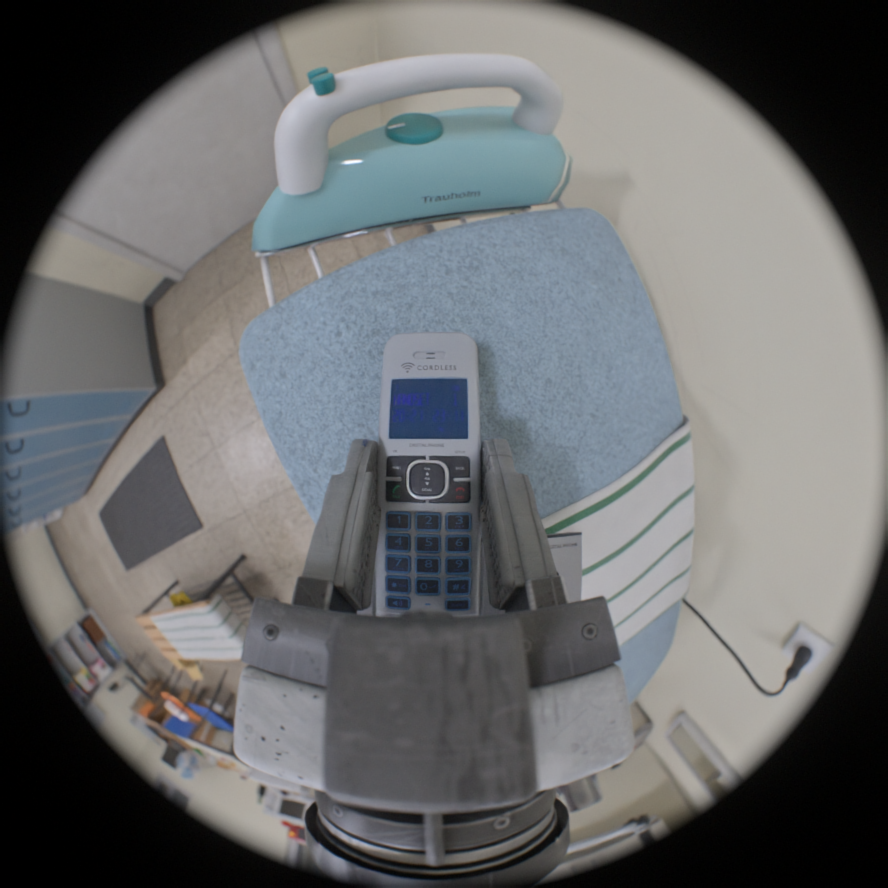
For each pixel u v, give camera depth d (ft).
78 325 0.944
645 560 0.802
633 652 0.936
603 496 0.722
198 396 3.057
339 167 0.361
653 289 0.838
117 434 2.522
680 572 0.847
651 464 0.731
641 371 0.685
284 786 1.507
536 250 0.600
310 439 0.613
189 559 3.377
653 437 0.723
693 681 1.006
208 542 3.388
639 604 0.848
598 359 0.663
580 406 0.676
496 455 0.377
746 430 0.628
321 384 0.598
